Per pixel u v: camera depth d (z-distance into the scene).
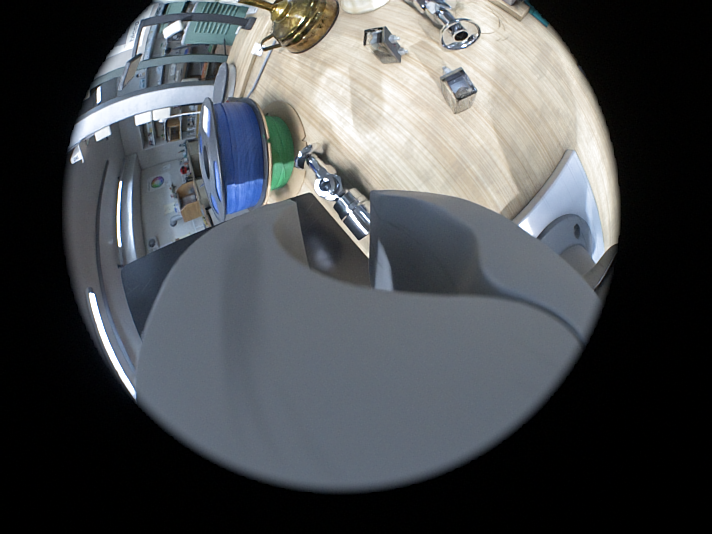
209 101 0.132
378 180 0.184
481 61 0.071
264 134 0.179
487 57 0.064
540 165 0.069
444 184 0.141
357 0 0.086
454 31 0.057
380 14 0.098
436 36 0.084
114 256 0.568
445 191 0.142
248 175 0.185
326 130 0.205
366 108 0.163
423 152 0.144
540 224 0.072
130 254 0.860
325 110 0.195
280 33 0.137
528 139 0.072
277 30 0.134
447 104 0.112
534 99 0.051
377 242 0.078
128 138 1.019
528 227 0.082
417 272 0.051
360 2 0.089
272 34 0.149
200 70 1.346
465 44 0.070
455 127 0.116
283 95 0.231
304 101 0.210
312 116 0.211
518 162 0.086
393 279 0.068
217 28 0.239
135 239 1.034
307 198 0.237
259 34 0.201
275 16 0.107
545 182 0.069
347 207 0.174
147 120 0.253
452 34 0.061
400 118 0.145
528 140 0.072
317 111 0.203
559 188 0.052
